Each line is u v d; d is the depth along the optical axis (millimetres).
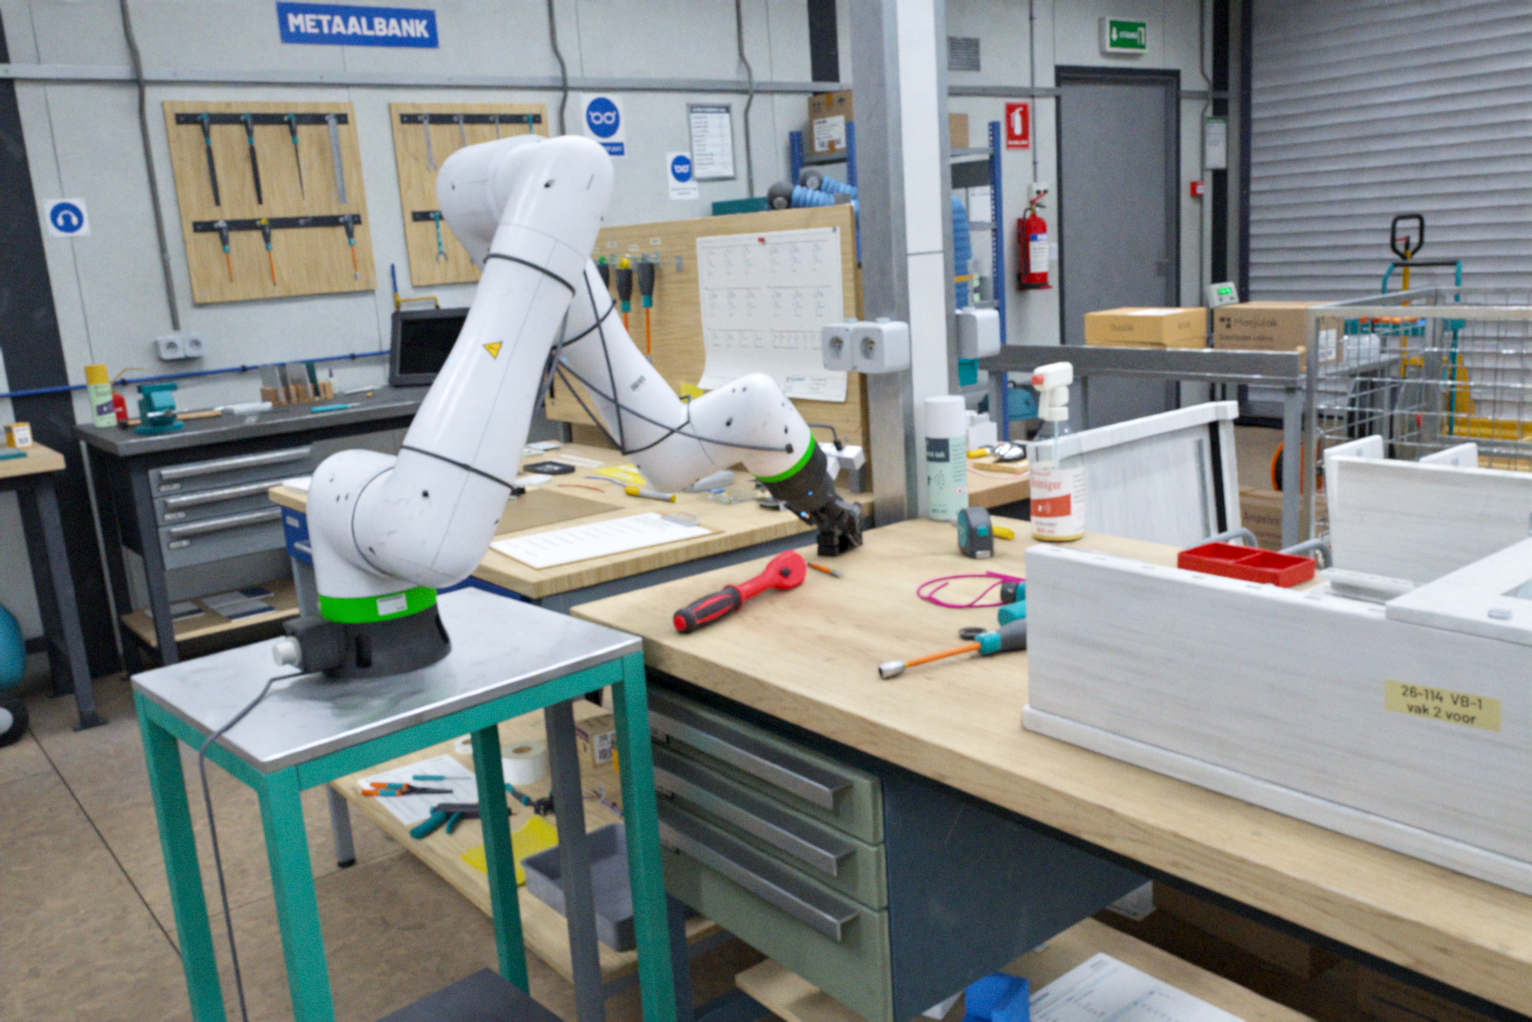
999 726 1241
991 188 6239
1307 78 7617
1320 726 987
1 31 4032
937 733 1234
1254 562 1697
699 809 1658
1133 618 1109
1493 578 968
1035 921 1576
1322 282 7775
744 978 1970
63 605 3857
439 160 4948
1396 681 932
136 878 2937
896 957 1427
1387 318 5229
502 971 1965
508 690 1448
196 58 4391
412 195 4900
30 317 4179
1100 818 1069
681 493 2392
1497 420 7002
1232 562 1669
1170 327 3946
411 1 4822
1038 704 1215
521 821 2585
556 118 5250
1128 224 7720
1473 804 904
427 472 1332
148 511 3832
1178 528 2333
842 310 2202
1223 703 1052
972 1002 1799
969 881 1488
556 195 1382
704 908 1695
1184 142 7864
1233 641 1034
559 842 1967
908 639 1521
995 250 6291
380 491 1371
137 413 4417
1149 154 7760
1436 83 7058
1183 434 2335
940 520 2104
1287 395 3643
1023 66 6905
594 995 2011
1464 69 6933
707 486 2397
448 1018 1760
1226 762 1061
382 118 4810
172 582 4557
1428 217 7221
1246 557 1687
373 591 1479
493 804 1896
